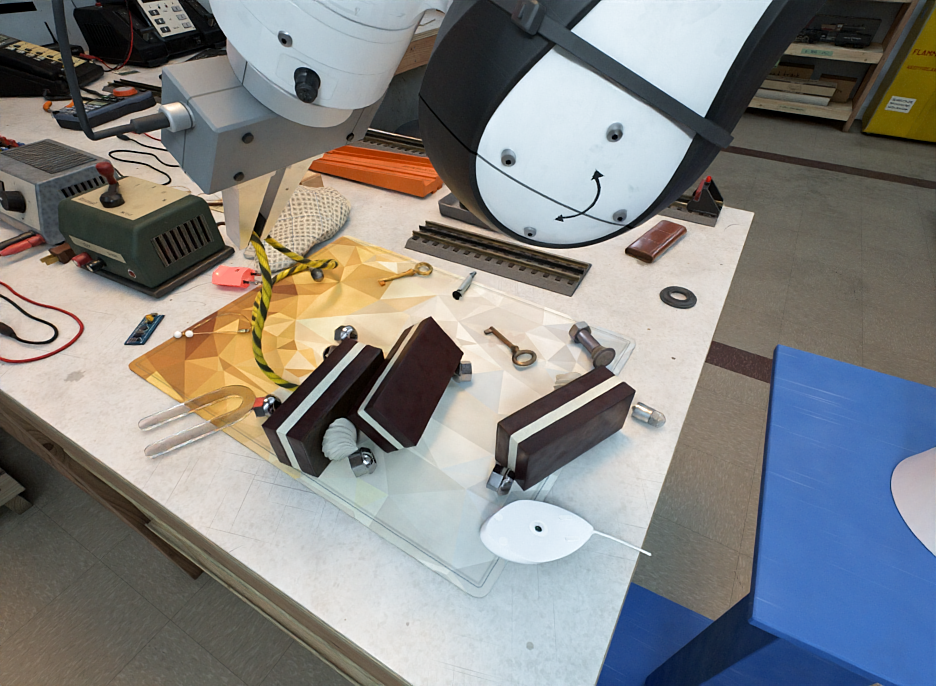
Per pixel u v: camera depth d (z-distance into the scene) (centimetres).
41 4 141.3
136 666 109.1
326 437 37.3
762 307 207.9
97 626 115.0
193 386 46.8
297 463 39.0
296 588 33.4
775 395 48.1
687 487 143.3
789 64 385.8
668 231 67.6
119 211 55.0
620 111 12.4
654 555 128.2
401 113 296.8
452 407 45.0
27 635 113.6
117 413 44.8
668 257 65.1
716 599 120.2
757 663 60.3
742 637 64.1
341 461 40.6
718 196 73.8
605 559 35.0
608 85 12.0
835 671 53.3
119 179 61.5
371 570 34.3
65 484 143.1
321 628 35.3
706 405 166.9
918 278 224.7
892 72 347.7
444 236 66.9
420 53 184.3
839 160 329.1
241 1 18.8
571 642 31.0
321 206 66.7
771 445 43.6
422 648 30.7
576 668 30.0
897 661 31.1
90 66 127.0
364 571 34.3
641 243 65.2
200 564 95.2
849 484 40.7
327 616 32.1
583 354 50.4
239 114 22.6
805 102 376.8
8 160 66.6
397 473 39.8
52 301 57.3
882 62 336.6
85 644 112.2
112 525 133.7
